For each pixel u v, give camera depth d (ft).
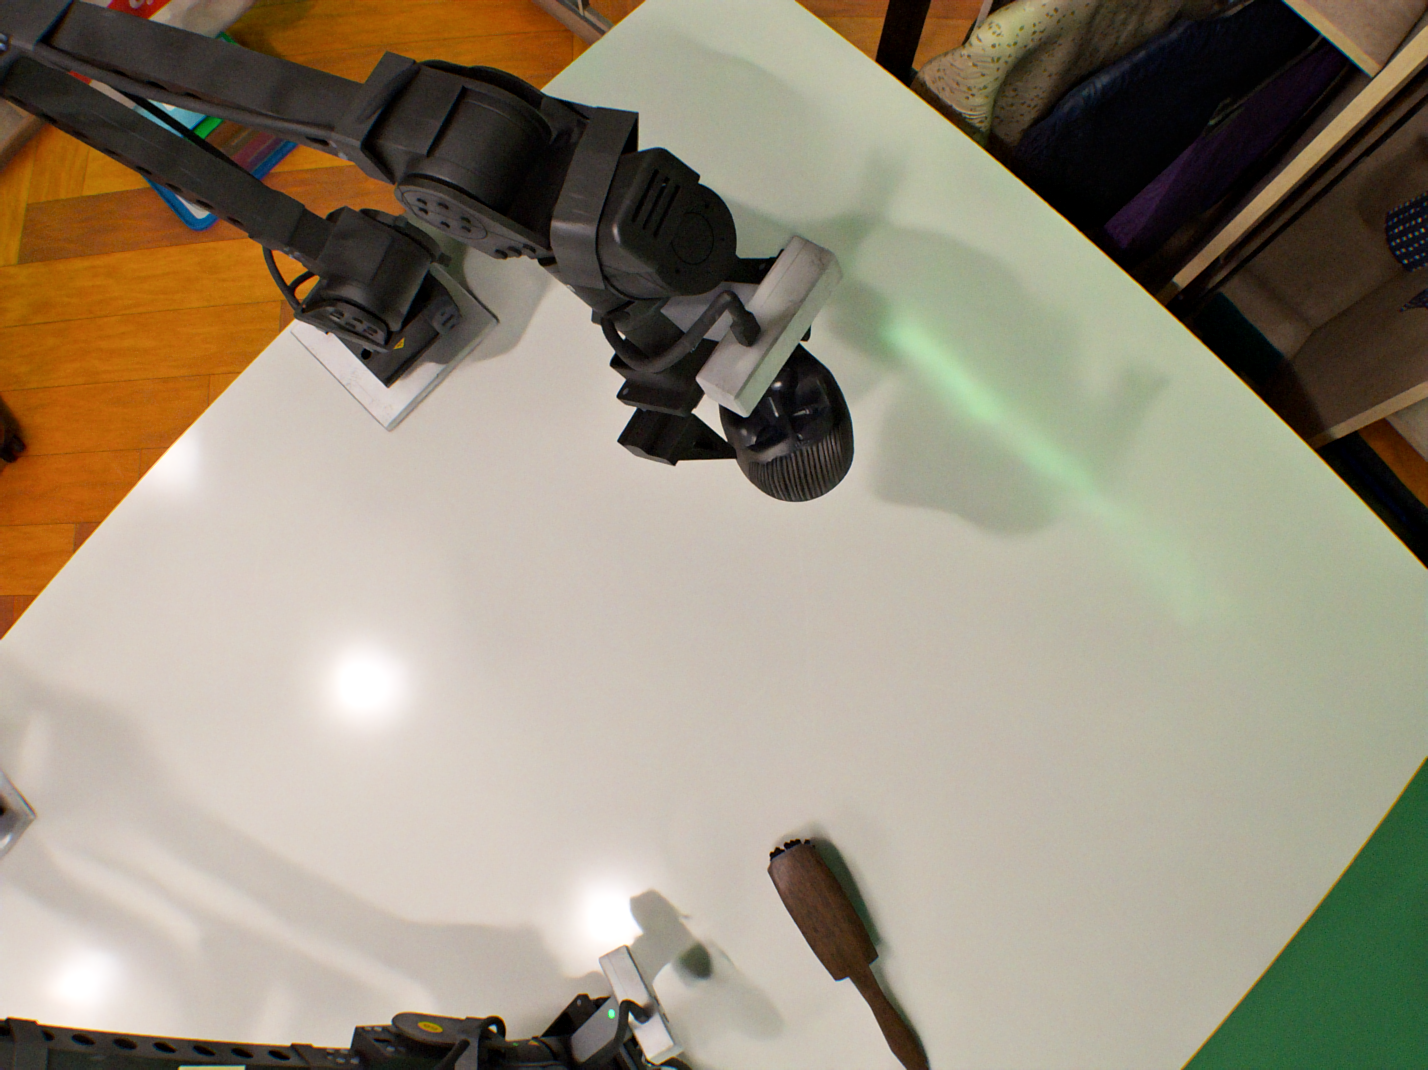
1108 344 3.366
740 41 3.533
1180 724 3.176
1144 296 3.394
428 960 3.057
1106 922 3.080
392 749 3.157
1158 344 3.368
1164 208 4.077
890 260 3.406
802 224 3.424
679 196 1.745
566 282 1.900
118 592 3.226
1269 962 3.054
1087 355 3.360
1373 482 4.764
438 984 3.045
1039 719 3.179
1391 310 4.768
